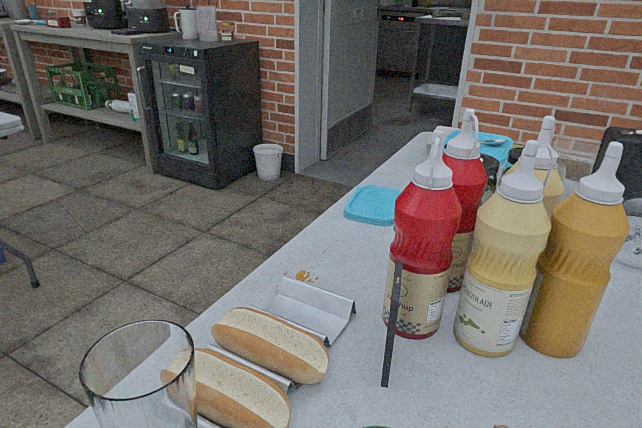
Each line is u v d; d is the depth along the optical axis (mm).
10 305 1773
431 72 6042
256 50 2754
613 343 621
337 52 3070
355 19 3194
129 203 2595
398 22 5910
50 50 3832
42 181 2839
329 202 2674
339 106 3314
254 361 537
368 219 910
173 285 1916
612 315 675
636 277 766
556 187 601
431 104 4926
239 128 2794
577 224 516
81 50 3537
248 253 2154
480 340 582
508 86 2212
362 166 3211
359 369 568
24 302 1792
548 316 574
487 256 539
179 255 2123
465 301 584
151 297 1841
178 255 2123
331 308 648
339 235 867
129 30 2726
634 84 1962
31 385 1432
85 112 3196
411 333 610
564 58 2050
